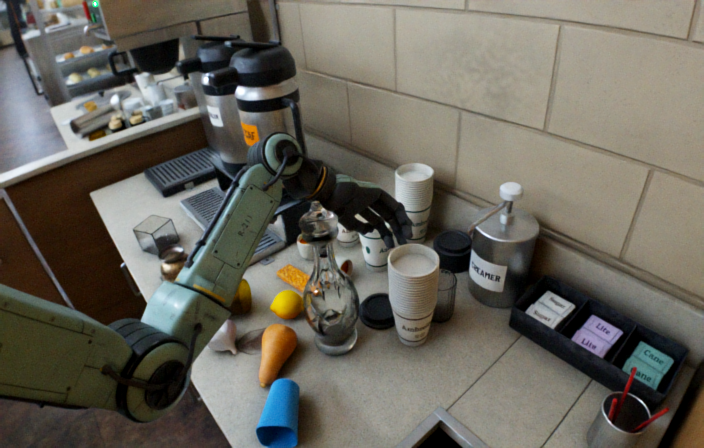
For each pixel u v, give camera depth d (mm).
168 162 1533
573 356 716
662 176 632
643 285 718
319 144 1394
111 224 1257
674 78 559
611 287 768
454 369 749
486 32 773
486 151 896
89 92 3127
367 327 847
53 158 1390
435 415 674
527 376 722
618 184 698
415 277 674
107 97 2422
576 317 775
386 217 774
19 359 298
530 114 777
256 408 710
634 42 582
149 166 1620
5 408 1667
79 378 353
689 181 600
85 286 1626
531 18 693
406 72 979
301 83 1358
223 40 1068
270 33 1375
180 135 1654
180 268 953
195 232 1185
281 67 910
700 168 580
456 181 1003
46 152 4336
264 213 572
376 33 999
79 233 1532
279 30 1325
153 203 1347
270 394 678
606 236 756
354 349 803
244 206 555
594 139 699
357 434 660
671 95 572
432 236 1088
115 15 1054
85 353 355
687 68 539
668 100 578
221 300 515
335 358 788
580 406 662
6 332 286
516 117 803
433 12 846
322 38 1171
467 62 836
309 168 624
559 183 790
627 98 626
